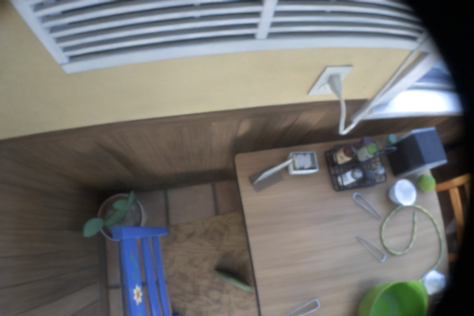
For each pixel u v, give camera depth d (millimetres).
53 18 199
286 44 264
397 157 755
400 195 760
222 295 981
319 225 756
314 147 822
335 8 216
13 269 701
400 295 659
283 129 829
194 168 1187
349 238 743
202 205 1532
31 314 741
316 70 520
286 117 738
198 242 1037
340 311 688
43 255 870
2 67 392
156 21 244
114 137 745
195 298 981
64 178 1099
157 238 932
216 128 763
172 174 1260
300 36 256
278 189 789
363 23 242
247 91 582
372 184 725
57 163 906
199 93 570
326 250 736
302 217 764
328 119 781
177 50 259
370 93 634
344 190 778
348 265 722
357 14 228
